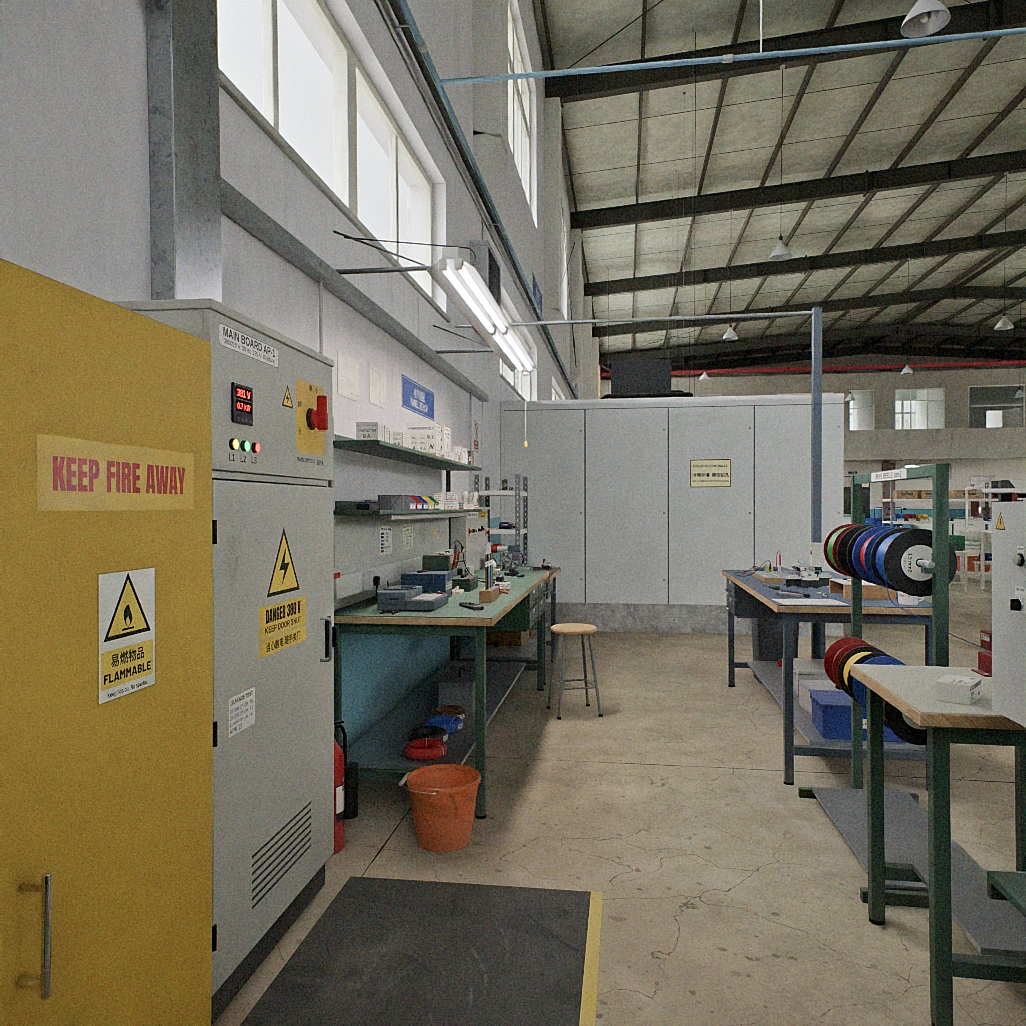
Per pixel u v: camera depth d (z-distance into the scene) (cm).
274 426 225.9
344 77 407.1
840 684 322.0
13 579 107.4
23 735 109.3
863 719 369.7
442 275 339.1
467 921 246.0
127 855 131.9
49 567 114.0
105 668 125.9
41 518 112.4
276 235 285.9
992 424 3815.2
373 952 229.5
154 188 222.2
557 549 824.2
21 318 109.0
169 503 143.2
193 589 151.2
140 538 134.9
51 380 114.4
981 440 3294.7
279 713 228.7
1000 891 181.2
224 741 197.7
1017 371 3416.8
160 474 140.5
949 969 195.9
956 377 3450.2
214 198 242.9
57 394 115.6
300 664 243.3
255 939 214.9
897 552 263.3
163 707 141.6
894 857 280.0
